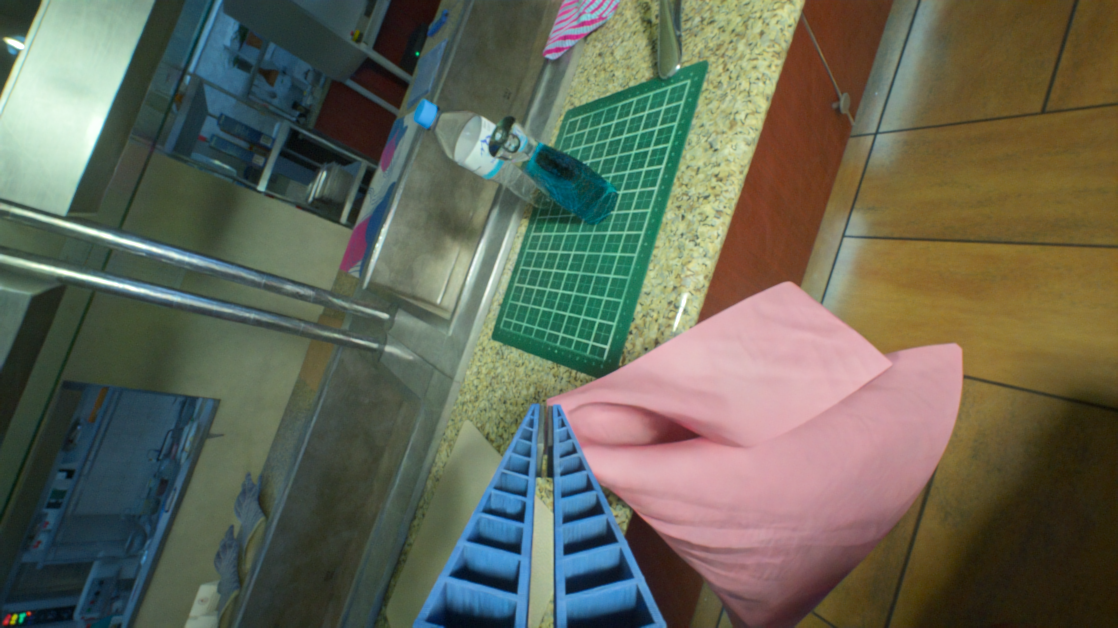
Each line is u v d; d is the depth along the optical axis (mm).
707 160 412
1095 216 820
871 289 1057
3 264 542
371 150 4409
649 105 493
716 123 417
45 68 492
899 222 1055
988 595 780
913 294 992
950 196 995
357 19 4004
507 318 580
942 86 1072
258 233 2305
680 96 460
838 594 934
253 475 2498
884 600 879
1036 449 789
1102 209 816
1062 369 794
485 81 1168
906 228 1040
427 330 728
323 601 1150
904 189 1068
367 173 5383
